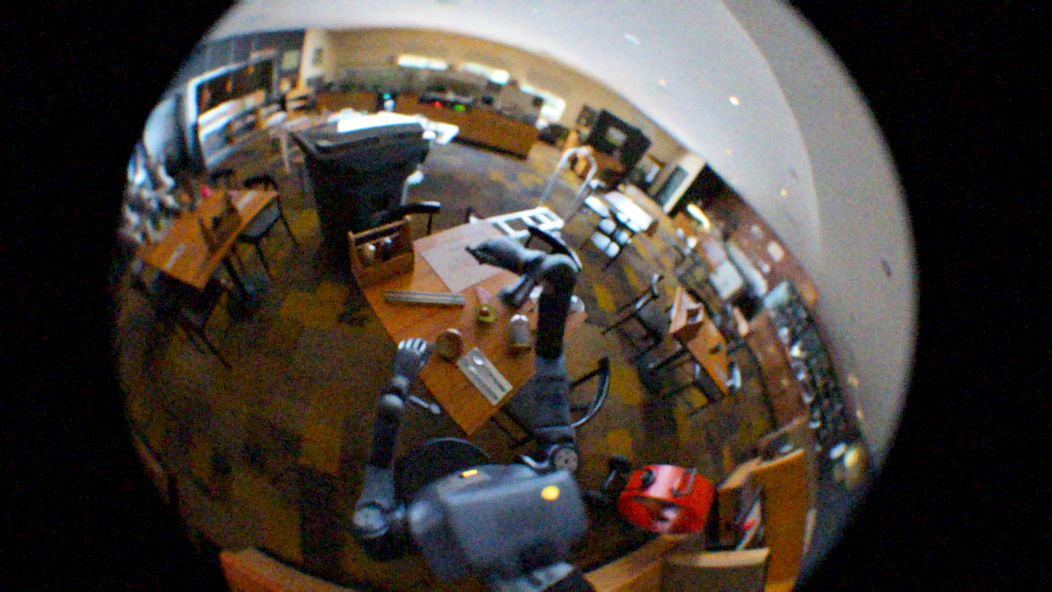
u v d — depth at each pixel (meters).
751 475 1.169
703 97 1.736
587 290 2.583
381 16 1.989
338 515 0.659
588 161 5.105
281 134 1.564
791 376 2.534
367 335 1.409
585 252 3.097
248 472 0.472
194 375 0.476
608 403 1.767
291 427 0.829
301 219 1.703
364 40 3.314
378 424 0.443
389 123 0.969
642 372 2.092
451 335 0.774
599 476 1.338
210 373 0.600
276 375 0.943
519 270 0.453
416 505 0.314
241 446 0.536
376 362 1.331
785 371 2.740
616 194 3.155
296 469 0.697
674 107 3.122
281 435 0.762
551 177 4.675
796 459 0.707
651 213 6.731
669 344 2.603
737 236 6.119
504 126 4.186
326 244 1.676
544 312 0.480
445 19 2.537
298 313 1.245
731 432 2.054
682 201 7.414
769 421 2.667
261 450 0.621
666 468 0.952
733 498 1.050
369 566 0.517
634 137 4.813
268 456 0.631
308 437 0.856
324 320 1.320
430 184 2.824
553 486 0.226
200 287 0.398
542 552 0.151
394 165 1.207
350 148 0.856
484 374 0.809
